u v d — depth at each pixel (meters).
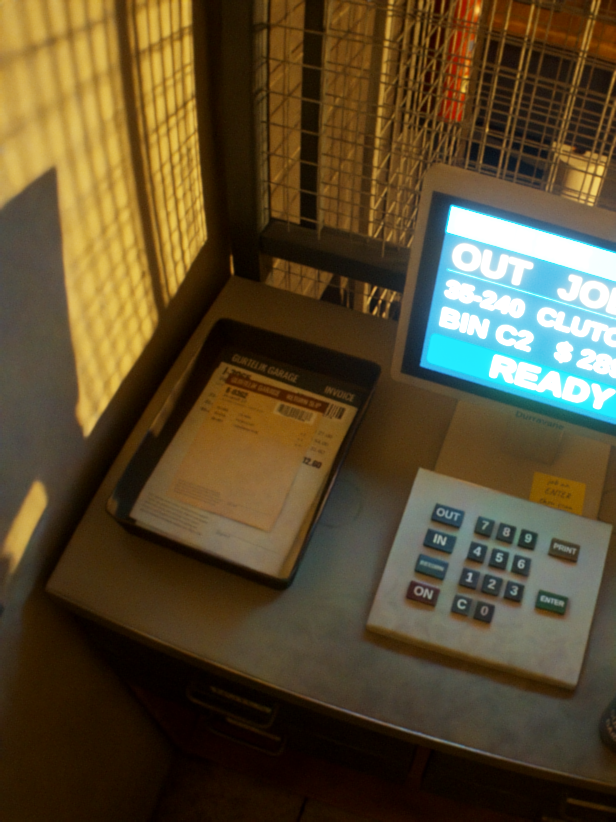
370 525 0.988
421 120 2.083
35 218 0.700
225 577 0.907
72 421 0.887
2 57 0.566
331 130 1.555
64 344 0.826
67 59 0.660
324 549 0.956
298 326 1.172
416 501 0.976
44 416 0.818
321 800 1.501
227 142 1.033
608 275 0.821
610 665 0.920
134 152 0.854
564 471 1.071
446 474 1.037
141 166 0.882
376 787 1.542
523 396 0.931
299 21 1.199
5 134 0.608
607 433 0.939
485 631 0.902
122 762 1.260
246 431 1.032
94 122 0.749
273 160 1.305
